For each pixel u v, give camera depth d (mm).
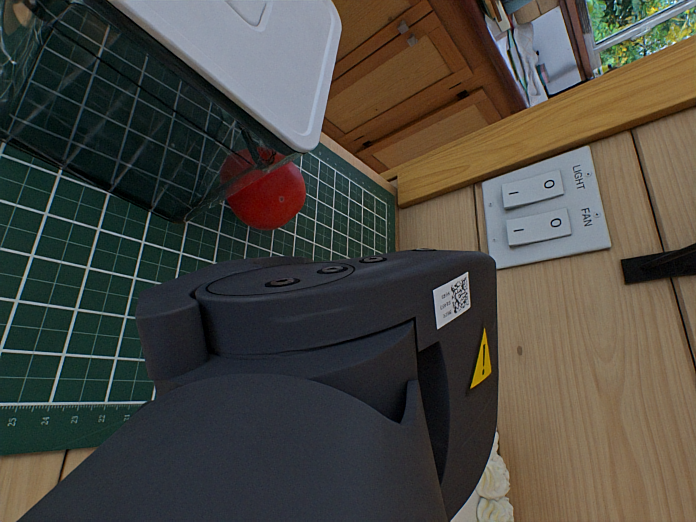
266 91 165
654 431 288
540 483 327
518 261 386
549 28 1847
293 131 172
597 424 312
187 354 71
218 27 150
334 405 54
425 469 58
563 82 2165
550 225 370
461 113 1627
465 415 109
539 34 1878
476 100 1544
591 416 316
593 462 307
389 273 83
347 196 426
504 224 407
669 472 276
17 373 181
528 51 1688
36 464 182
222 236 286
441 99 1568
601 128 360
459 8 1195
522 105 1527
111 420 207
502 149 425
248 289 80
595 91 373
